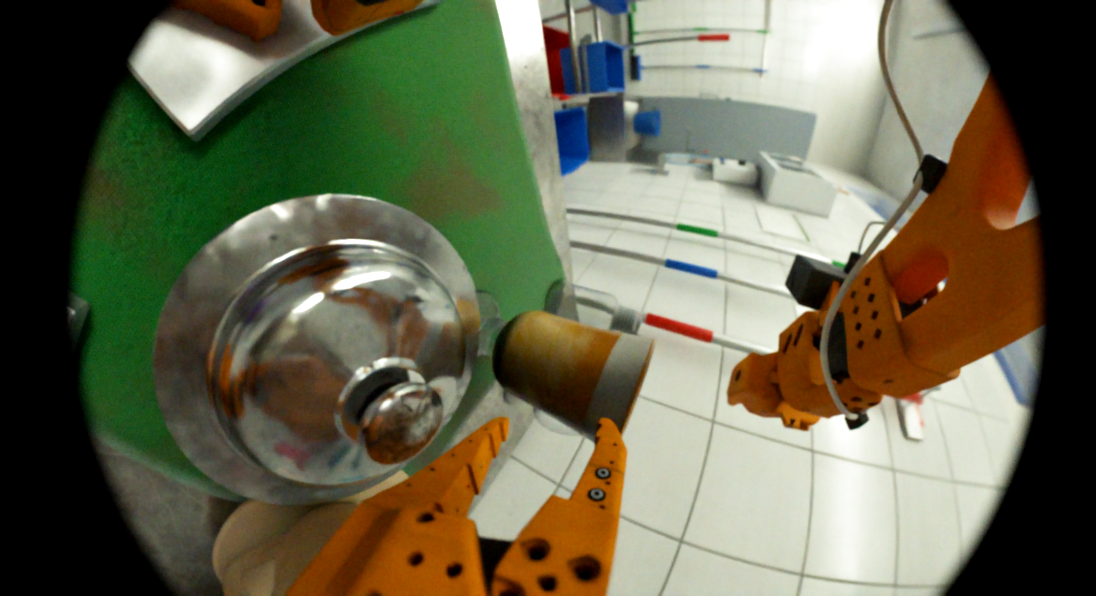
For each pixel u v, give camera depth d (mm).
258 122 51
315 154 77
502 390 275
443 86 118
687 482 290
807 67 1221
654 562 217
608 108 1455
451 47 109
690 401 387
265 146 57
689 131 1493
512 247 226
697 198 1051
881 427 233
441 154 136
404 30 83
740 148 1581
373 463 64
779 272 596
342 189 93
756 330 468
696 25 1506
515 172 200
